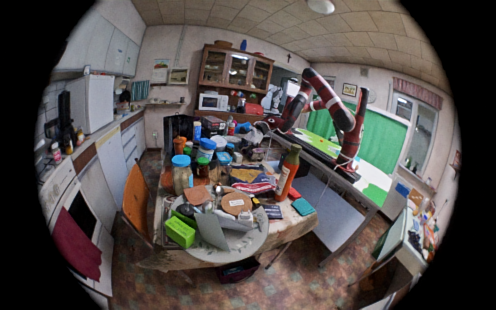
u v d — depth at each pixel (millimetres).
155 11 819
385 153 1014
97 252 263
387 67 1063
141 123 1828
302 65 2753
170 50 1644
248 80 2180
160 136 2255
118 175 1003
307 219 507
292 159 510
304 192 1581
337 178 827
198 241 292
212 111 2083
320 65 2557
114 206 802
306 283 679
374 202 531
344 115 624
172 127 717
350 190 723
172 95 2048
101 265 245
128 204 363
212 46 1674
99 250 293
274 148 3565
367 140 1250
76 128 400
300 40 1781
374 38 684
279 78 4085
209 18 1375
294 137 1369
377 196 587
